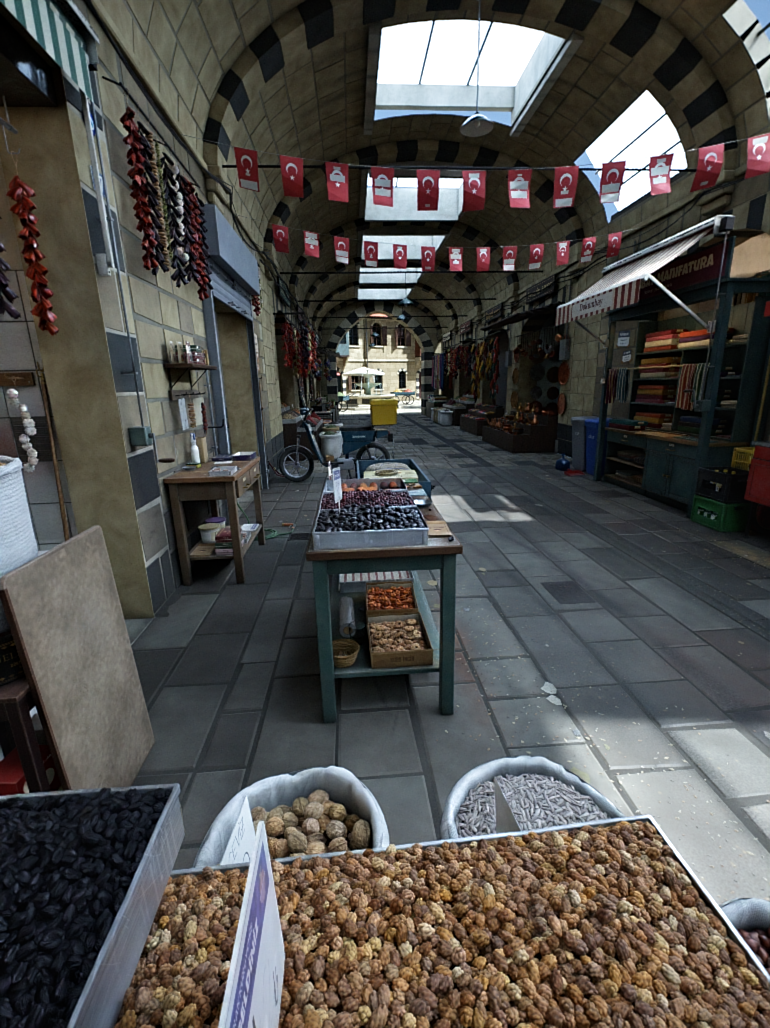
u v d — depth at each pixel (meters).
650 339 5.865
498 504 5.499
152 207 2.912
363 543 1.796
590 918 0.428
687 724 1.944
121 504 2.753
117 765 1.620
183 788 1.689
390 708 2.088
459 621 2.825
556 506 5.360
